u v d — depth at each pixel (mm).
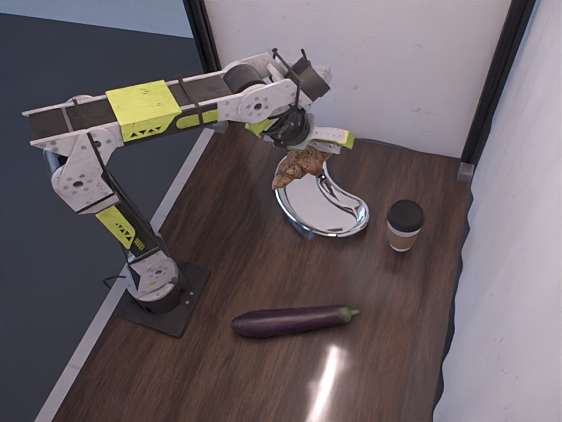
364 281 887
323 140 754
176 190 1065
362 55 898
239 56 1011
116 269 1998
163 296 831
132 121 550
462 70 846
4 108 2681
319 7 850
